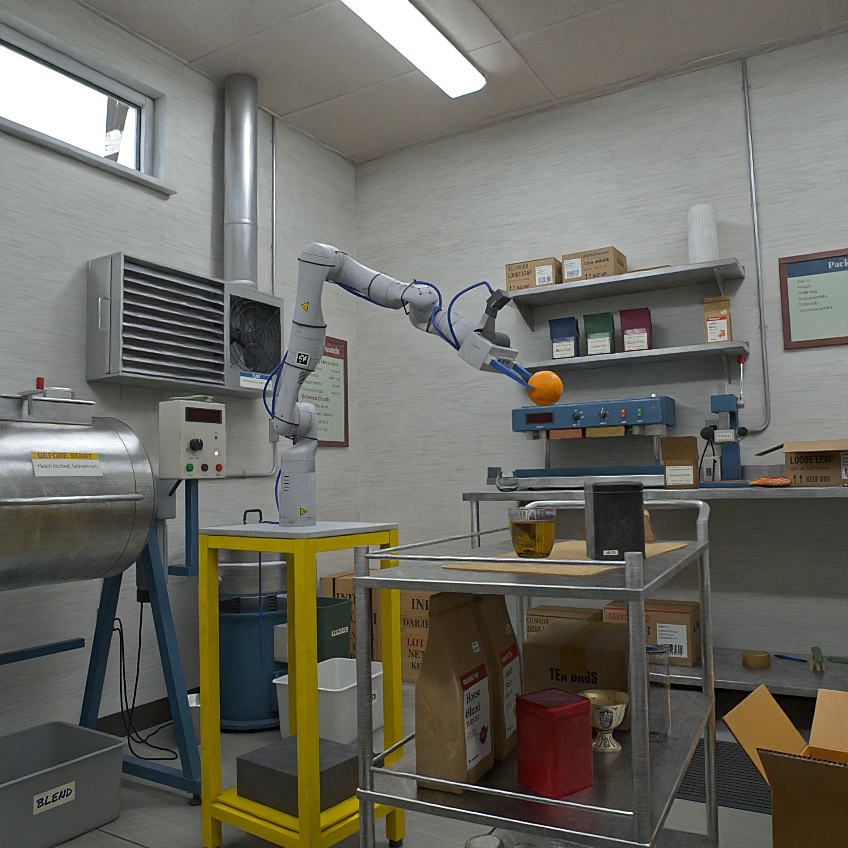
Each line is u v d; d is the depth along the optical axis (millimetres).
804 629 3079
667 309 3440
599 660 1360
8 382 2517
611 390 3555
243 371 3223
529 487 3634
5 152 2545
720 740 2637
